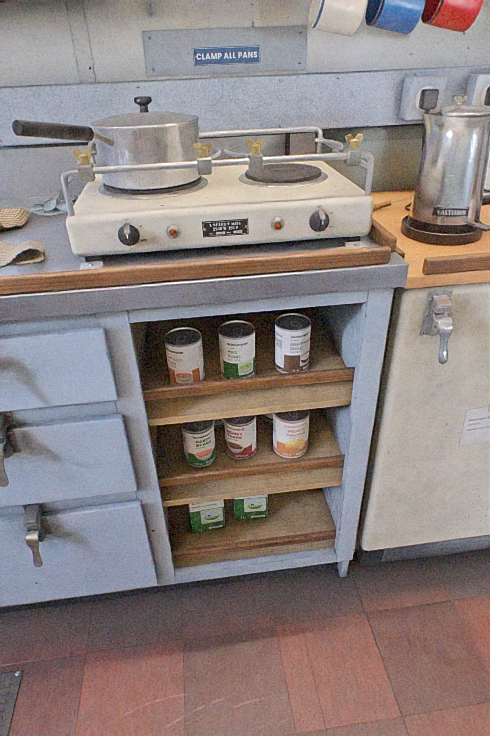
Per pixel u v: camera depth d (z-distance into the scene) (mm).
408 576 1296
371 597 1251
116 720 1039
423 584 1276
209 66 1087
